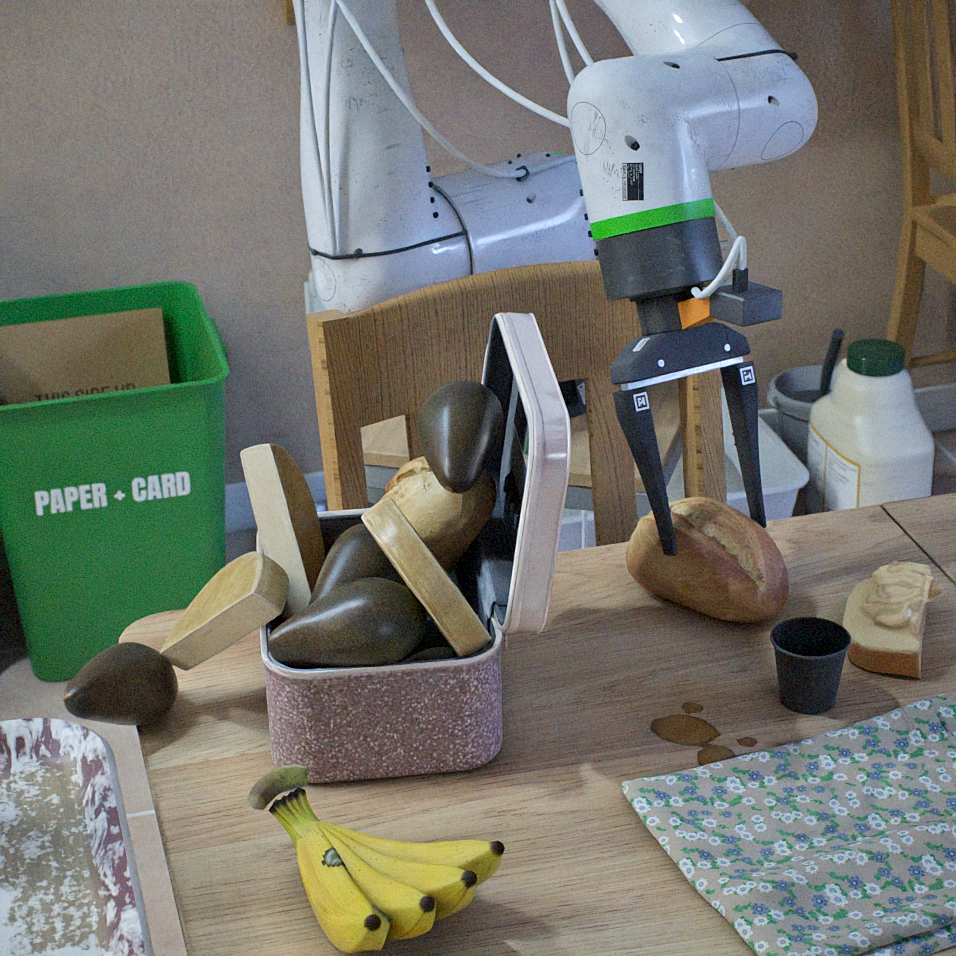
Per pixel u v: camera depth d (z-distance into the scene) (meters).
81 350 3.316
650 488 1.796
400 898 1.409
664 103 1.757
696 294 1.747
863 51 3.517
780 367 3.730
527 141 3.435
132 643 1.696
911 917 1.441
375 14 1.999
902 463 3.331
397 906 1.404
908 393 3.360
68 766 1.619
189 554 3.133
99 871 1.498
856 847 1.503
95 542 3.084
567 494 2.138
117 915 1.440
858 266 3.684
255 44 3.258
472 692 1.599
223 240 3.377
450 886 1.416
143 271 3.366
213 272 3.395
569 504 2.142
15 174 3.250
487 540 1.718
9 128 3.218
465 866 1.444
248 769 1.645
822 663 1.664
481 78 3.371
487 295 1.963
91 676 1.642
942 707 1.674
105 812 1.538
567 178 2.166
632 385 1.784
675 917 1.474
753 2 3.432
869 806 1.571
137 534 3.095
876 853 1.497
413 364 1.947
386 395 1.939
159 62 3.233
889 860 1.495
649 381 1.793
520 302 1.977
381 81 2.017
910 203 3.557
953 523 1.964
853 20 3.489
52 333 3.299
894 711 1.660
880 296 3.721
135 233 3.336
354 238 2.049
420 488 1.684
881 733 1.643
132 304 3.333
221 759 1.658
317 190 2.051
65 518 3.053
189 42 3.232
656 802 1.570
